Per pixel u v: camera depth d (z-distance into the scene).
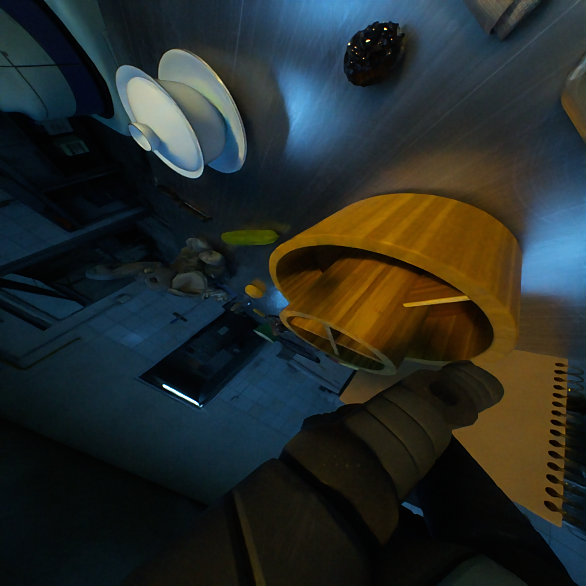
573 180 0.130
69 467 1.834
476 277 0.114
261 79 0.174
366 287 0.168
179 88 0.176
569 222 0.148
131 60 0.224
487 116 0.127
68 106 0.316
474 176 0.154
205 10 0.156
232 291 0.938
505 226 0.170
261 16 0.143
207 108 0.190
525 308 0.224
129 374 2.338
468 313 0.228
